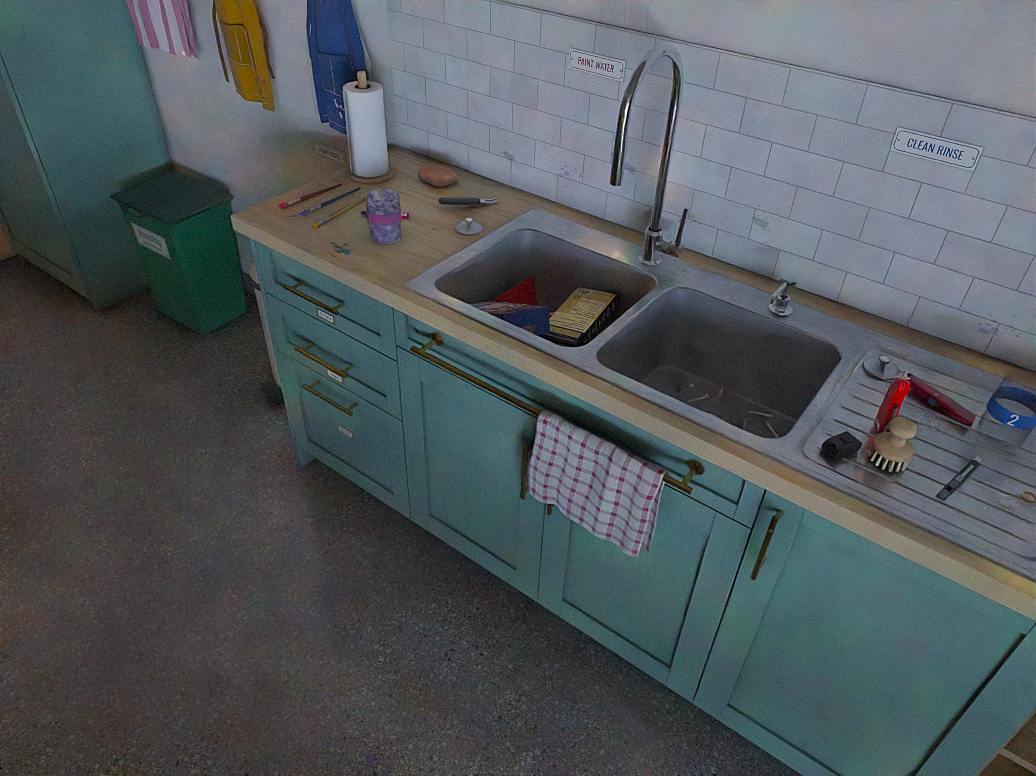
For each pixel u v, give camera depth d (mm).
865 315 1632
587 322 1729
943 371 1486
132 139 2963
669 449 1437
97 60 2745
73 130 2775
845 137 1492
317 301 1845
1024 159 1330
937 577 1206
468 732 1822
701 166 1707
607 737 1823
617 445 1507
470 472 1895
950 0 1290
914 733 1414
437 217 1921
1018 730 1282
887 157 1463
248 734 1801
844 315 1630
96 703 1848
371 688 1901
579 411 1538
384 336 1815
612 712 1872
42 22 2558
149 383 2788
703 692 1741
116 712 1832
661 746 1811
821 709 1538
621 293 1811
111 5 2709
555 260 1887
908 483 1251
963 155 1381
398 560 2208
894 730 1442
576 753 1791
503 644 2007
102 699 1856
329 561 2197
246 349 2968
